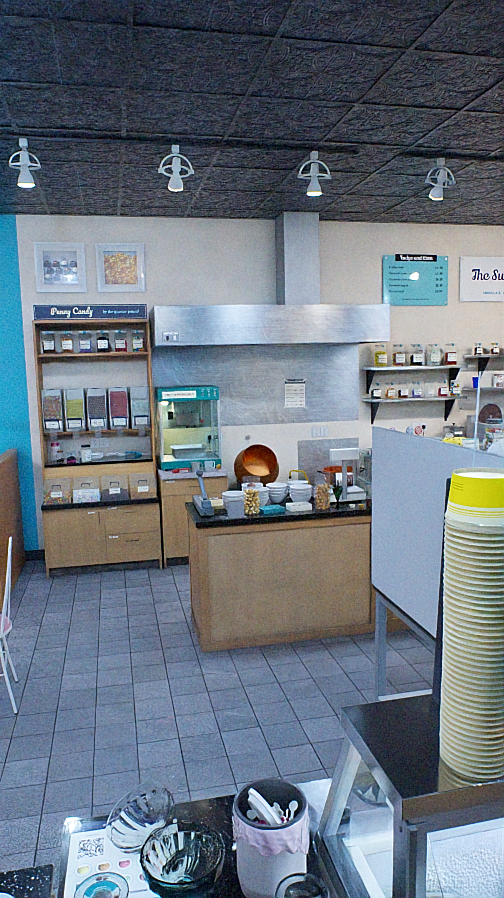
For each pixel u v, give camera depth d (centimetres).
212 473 569.2
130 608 482.7
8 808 264.9
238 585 407.4
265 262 619.5
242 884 119.0
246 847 116.4
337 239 631.7
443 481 228.4
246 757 296.6
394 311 654.1
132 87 312.9
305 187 504.0
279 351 633.6
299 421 647.3
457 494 86.1
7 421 587.4
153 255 596.2
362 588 426.4
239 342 549.4
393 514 272.3
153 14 247.6
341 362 648.8
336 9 247.1
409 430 434.9
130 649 413.4
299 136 388.8
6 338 578.0
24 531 603.3
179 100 330.7
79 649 414.5
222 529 398.3
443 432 668.5
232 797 149.2
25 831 251.4
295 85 315.2
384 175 477.1
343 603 424.8
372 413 661.7
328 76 306.4
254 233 613.6
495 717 87.1
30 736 317.2
